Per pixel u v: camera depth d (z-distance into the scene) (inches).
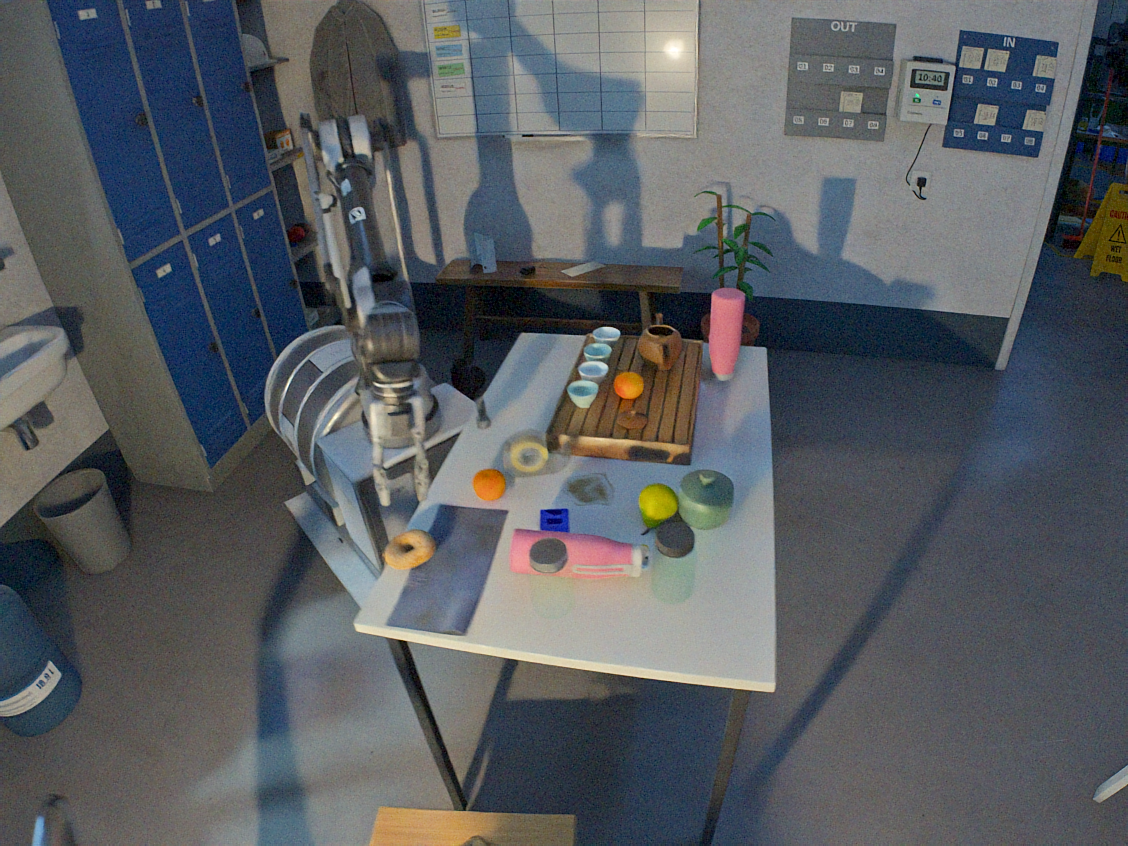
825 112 98.63
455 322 137.10
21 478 79.86
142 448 95.86
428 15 101.82
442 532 47.06
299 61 110.31
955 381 114.69
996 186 99.55
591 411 55.45
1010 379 114.66
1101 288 148.63
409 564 43.49
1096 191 225.67
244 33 108.49
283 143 115.14
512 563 41.52
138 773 60.54
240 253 98.02
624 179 113.18
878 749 60.89
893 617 73.97
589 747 63.56
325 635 75.82
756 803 57.70
